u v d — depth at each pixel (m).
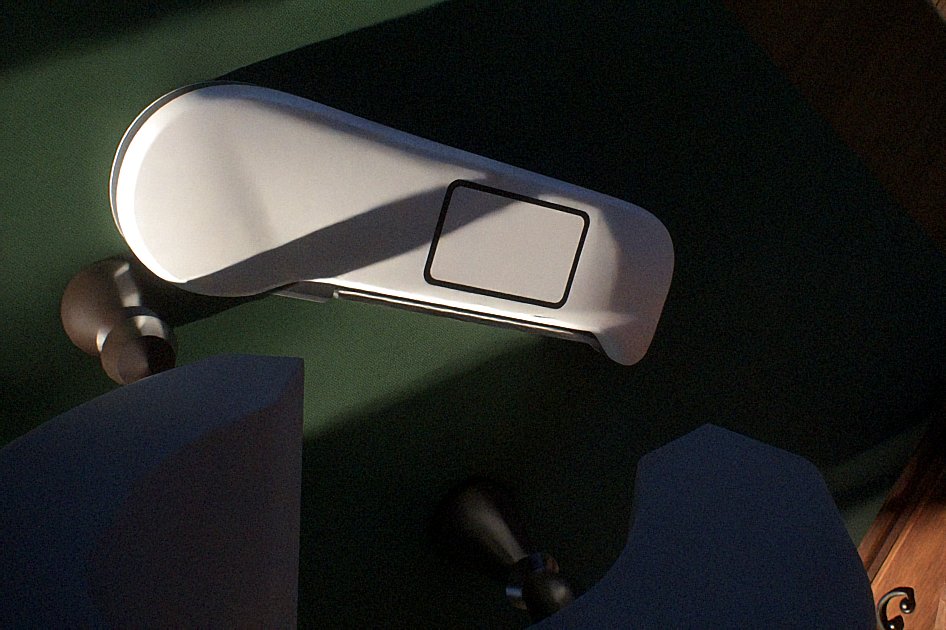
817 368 0.381
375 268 0.271
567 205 0.295
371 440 0.302
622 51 0.316
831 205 0.368
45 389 0.258
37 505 0.104
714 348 0.356
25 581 0.093
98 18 0.247
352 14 0.275
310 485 0.296
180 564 0.123
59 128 0.248
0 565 0.095
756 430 0.372
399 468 0.308
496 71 0.298
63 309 0.250
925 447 0.395
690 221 0.341
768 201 0.354
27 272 0.251
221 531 0.130
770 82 0.345
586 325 0.306
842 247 0.375
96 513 0.103
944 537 0.377
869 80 0.366
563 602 0.272
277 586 0.150
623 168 0.324
